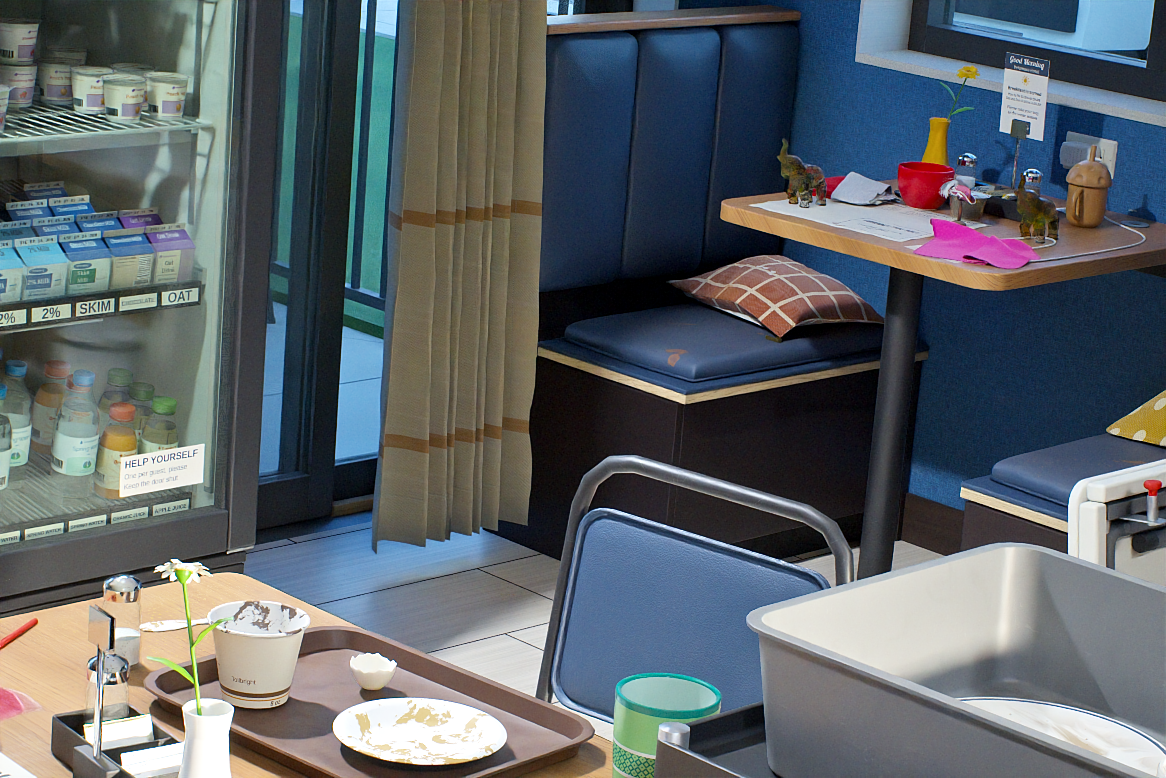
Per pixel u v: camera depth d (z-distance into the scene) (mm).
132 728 2452
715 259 5762
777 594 2957
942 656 2431
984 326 5563
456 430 5409
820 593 2314
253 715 2588
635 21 5465
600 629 3087
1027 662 2483
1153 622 2397
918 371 5676
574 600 3111
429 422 5353
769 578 2964
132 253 4225
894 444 5086
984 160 5513
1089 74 5497
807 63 5801
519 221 5412
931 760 2135
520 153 5385
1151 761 2292
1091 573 2438
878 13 5714
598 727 4668
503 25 5281
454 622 5097
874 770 2179
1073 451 4809
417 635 5018
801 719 2222
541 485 5485
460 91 5225
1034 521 4657
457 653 4947
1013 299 5504
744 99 5694
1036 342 5478
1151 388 5303
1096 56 5502
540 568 5424
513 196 5407
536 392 5462
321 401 5510
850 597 2332
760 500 2972
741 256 5812
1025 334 5494
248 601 2644
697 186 5660
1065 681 2458
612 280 5579
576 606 3109
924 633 2409
